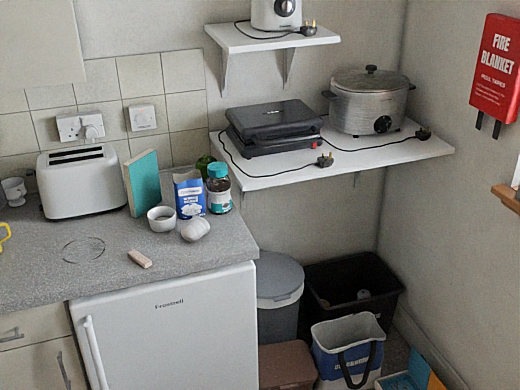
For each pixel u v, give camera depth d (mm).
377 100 1838
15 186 1814
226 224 1677
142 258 1506
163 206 1690
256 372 1836
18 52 1368
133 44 1743
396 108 1887
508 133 1608
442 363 2183
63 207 1676
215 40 1667
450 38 1785
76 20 1652
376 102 1842
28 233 1650
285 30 1665
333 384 2132
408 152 1812
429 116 1978
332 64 2015
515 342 1746
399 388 2198
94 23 1673
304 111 1834
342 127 1919
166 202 1799
